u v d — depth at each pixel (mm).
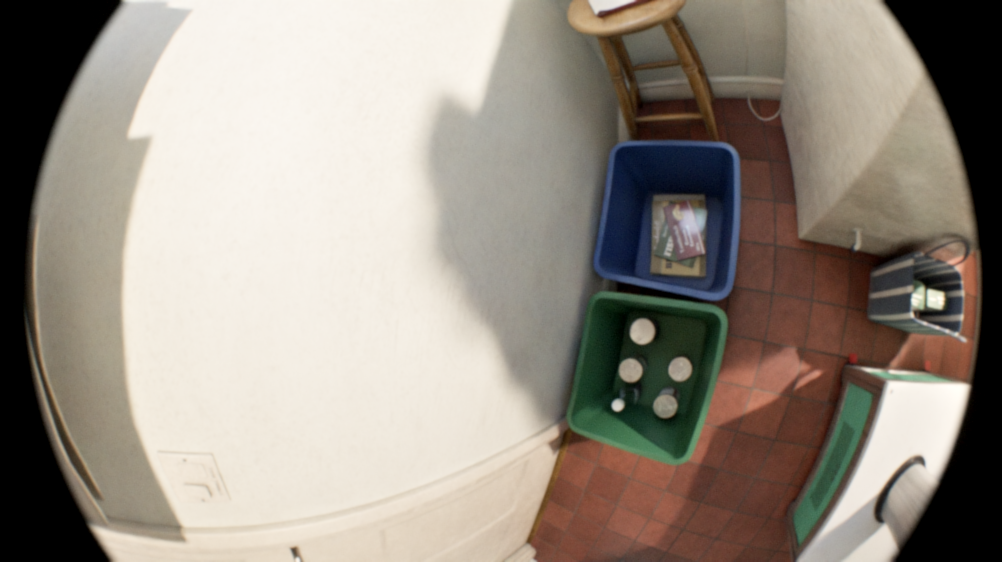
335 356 282
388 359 338
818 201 319
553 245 593
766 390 528
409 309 354
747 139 588
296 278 239
